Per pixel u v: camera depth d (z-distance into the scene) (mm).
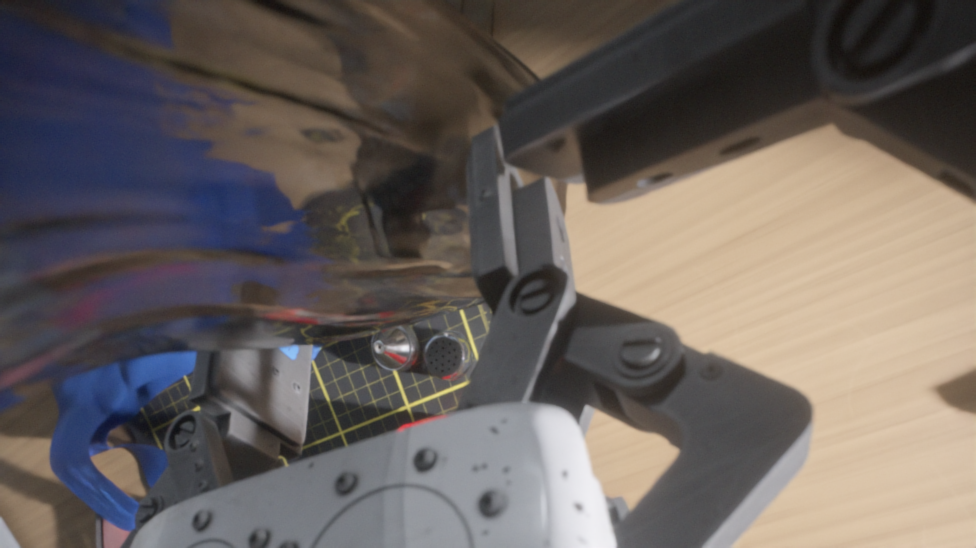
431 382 317
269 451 144
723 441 81
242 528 98
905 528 263
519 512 75
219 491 107
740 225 246
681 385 86
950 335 234
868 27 60
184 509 110
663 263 261
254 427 140
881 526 266
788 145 232
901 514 262
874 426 254
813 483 270
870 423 254
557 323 93
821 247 239
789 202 238
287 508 94
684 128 75
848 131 77
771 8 61
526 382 90
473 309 295
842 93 62
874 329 242
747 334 259
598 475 305
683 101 74
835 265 239
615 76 71
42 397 435
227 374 133
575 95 74
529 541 73
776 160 235
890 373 245
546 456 77
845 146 226
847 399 254
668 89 72
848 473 263
